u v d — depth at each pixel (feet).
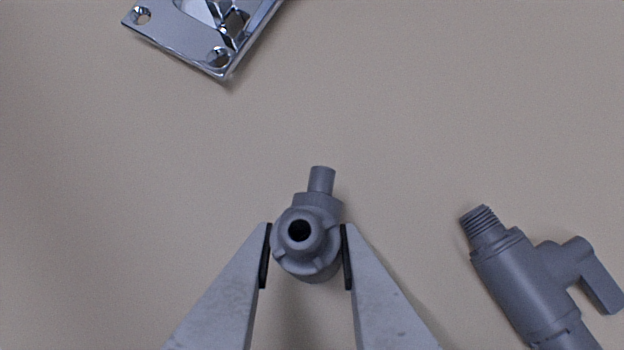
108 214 0.684
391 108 0.698
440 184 0.658
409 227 0.643
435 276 0.621
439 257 0.628
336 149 0.686
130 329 0.632
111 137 0.721
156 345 0.623
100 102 0.741
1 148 0.730
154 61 0.756
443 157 0.669
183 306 0.636
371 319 0.395
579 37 0.709
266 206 0.668
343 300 0.621
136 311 0.639
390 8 0.750
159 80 0.744
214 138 0.707
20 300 0.656
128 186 0.694
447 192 0.654
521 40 0.715
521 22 0.724
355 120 0.697
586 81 0.687
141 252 0.663
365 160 0.677
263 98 0.720
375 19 0.746
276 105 0.715
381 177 0.668
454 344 0.595
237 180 0.684
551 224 0.629
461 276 0.619
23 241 0.682
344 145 0.687
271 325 0.619
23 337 0.640
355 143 0.686
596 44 0.703
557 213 0.633
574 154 0.655
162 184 0.691
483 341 0.593
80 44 0.777
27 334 0.641
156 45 0.764
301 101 0.713
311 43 0.742
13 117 0.745
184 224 0.670
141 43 0.768
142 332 0.630
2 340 0.641
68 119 0.736
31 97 0.754
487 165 0.661
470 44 0.720
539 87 0.690
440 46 0.723
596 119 0.668
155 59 0.757
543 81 0.692
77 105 0.742
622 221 0.623
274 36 0.752
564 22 0.718
